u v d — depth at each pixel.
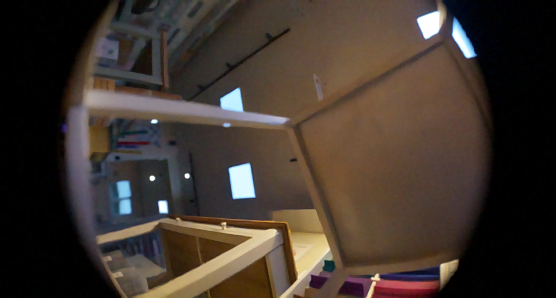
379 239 0.558
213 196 4.105
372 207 0.573
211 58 4.087
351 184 0.613
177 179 5.021
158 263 2.917
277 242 0.780
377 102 0.560
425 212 0.483
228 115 0.484
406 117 0.513
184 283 0.477
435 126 0.468
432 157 0.474
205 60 4.236
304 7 2.648
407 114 0.511
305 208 2.707
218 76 3.927
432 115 0.472
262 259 0.796
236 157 3.611
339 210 0.639
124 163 7.226
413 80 0.497
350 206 0.616
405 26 1.877
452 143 0.443
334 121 0.645
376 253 0.562
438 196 0.464
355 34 2.225
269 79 3.078
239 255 0.629
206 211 4.296
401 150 0.523
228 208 3.790
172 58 4.523
